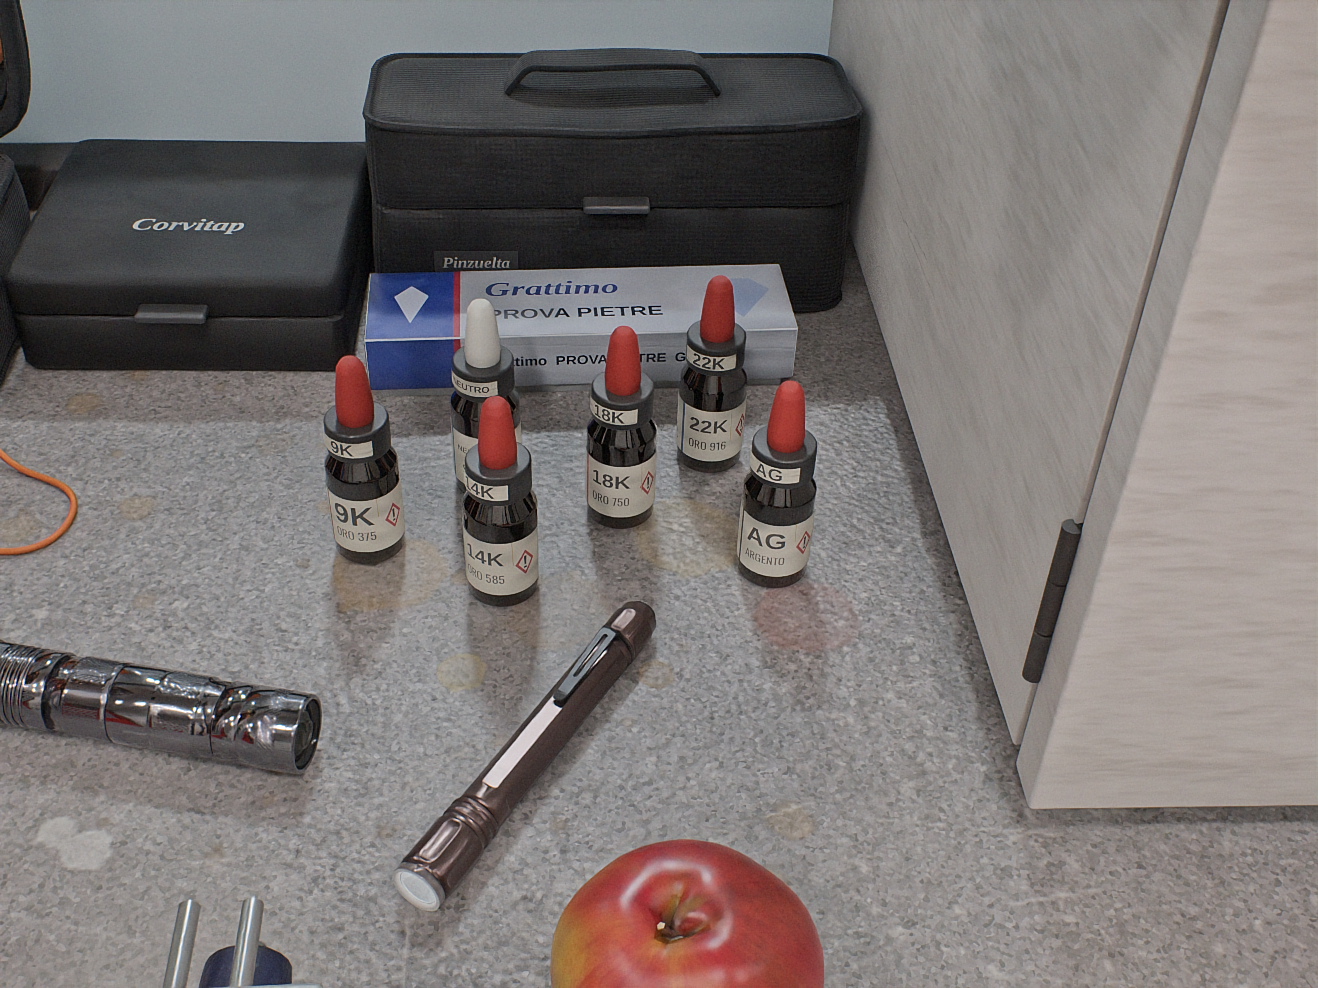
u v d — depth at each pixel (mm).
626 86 658
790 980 371
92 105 734
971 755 499
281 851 461
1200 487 375
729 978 362
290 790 479
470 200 646
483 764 489
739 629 539
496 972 432
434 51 729
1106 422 387
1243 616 405
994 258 476
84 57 719
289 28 717
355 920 444
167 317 615
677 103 647
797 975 374
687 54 653
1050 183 423
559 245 660
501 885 455
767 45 739
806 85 665
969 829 476
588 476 568
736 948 366
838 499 595
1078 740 435
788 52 742
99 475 592
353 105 744
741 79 669
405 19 718
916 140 571
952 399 528
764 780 488
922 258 565
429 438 616
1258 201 324
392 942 439
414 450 610
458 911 447
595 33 729
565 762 491
